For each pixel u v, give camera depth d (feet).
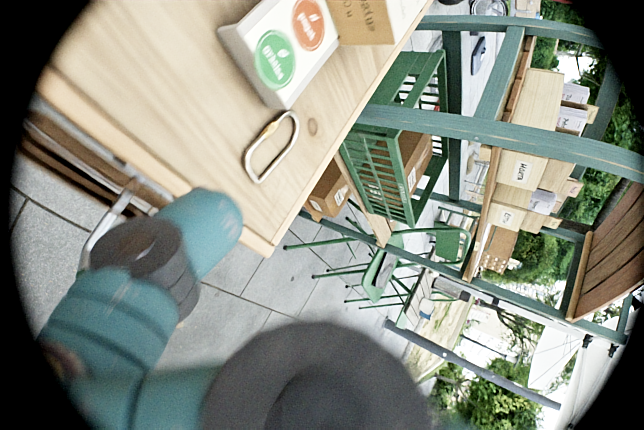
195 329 3.708
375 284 4.387
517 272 27.823
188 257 0.323
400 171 2.064
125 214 0.523
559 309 2.833
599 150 1.057
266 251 0.771
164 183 0.491
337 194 3.968
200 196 0.369
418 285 5.188
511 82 1.531
